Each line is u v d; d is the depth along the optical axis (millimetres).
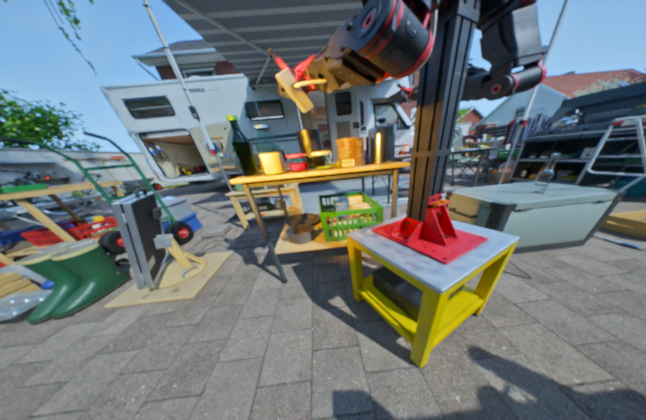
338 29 233
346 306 726
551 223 852
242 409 450
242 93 3207
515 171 2347
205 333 666
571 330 557
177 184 7325
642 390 416
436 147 369
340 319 670
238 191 1572
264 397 468
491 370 479
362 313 686
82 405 488
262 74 2629
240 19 1484
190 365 562
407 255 428
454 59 308
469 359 508
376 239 520
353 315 681
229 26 1560
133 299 849
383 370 502
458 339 562
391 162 642
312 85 342
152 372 553
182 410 459
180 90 3120
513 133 3735
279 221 1824
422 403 429
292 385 488
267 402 458
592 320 580
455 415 405
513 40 329
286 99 3302
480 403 420
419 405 426
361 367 513
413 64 212
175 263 1107
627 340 517
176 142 4389
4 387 551
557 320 591
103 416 462
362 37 187
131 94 3096
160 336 671
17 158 3706
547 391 429
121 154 5732
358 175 644
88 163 4854
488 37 356
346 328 633
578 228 883
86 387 530
